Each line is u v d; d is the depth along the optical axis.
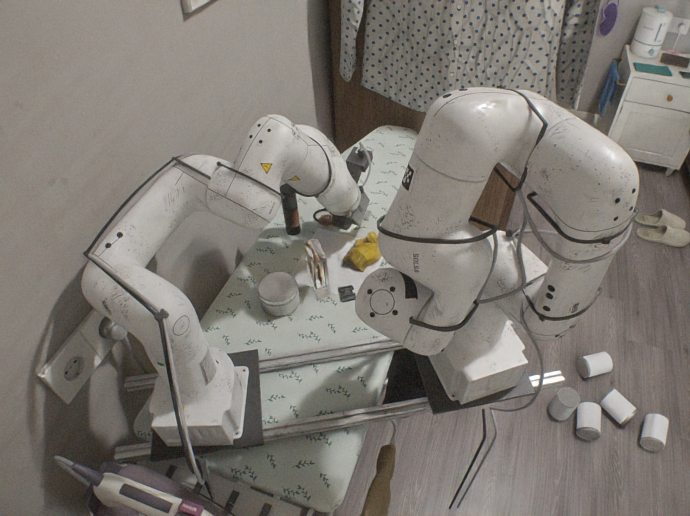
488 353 0.723
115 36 0.623
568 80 1.108
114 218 0.614
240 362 0.816
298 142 0.654
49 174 0.578
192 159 0.671
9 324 0.568
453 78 1.190
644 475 1.495
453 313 0.491
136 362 0.840
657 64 2.347
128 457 0.710
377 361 0.841
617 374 1.763
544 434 1.617
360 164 0.933
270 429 0.740
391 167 1.238
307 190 0.758
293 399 0.794
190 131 0.839
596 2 0.963
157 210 0.648
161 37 0.708
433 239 0.461
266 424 0.764
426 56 1.173
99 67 0.611
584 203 0.398
